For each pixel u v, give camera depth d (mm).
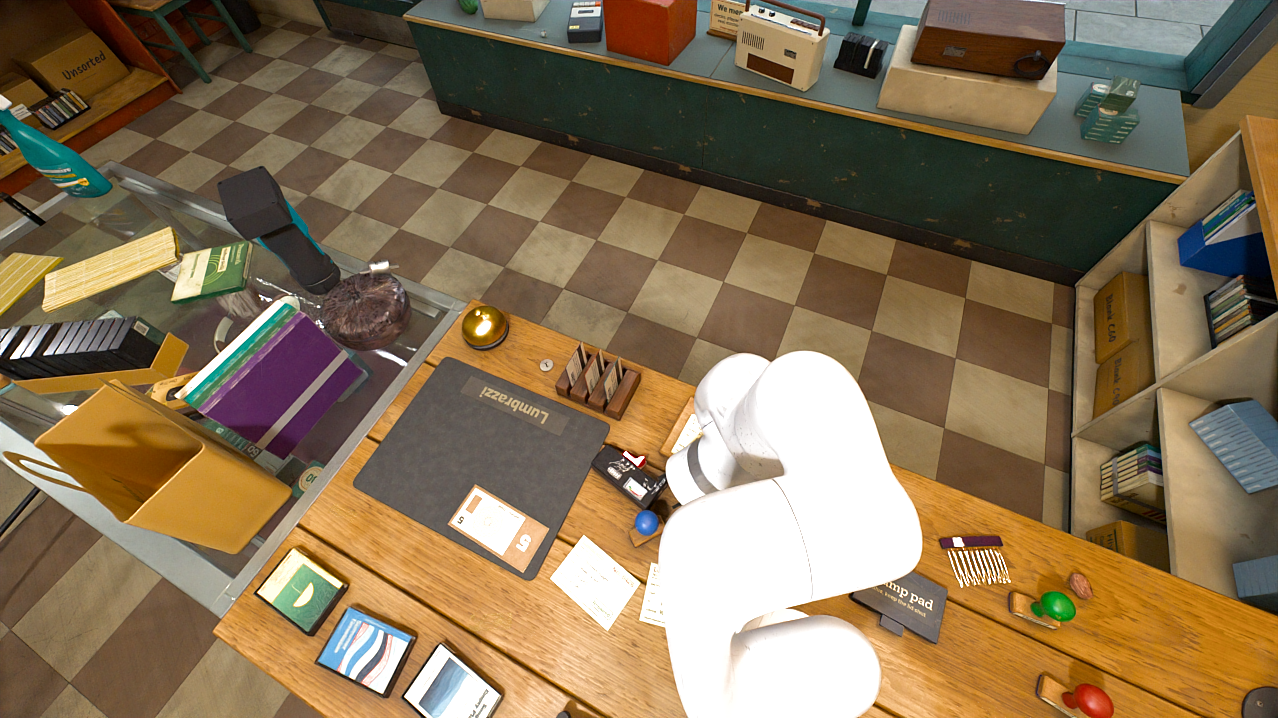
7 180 2776
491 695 661
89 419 736
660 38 2106
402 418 900
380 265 953
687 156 2477
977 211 2047
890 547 329
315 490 847
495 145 2834
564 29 2409
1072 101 1910
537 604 730
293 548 776
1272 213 1243
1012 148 1806
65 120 2954
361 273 943
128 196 2760
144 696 1503
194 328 1646
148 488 826
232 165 2864
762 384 397
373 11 3344
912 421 1833
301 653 713
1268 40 1651
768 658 447
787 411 372
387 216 2567
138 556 805
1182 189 1616
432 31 2583
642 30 2120
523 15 2446
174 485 660
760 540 328
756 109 2133
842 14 2347
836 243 2310
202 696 1494
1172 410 1358
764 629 478
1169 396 1379
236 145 2965
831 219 2376
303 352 829
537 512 799
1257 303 1392
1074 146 1775
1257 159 1346
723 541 330
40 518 1812
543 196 2584
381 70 3333
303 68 3398
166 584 1667
